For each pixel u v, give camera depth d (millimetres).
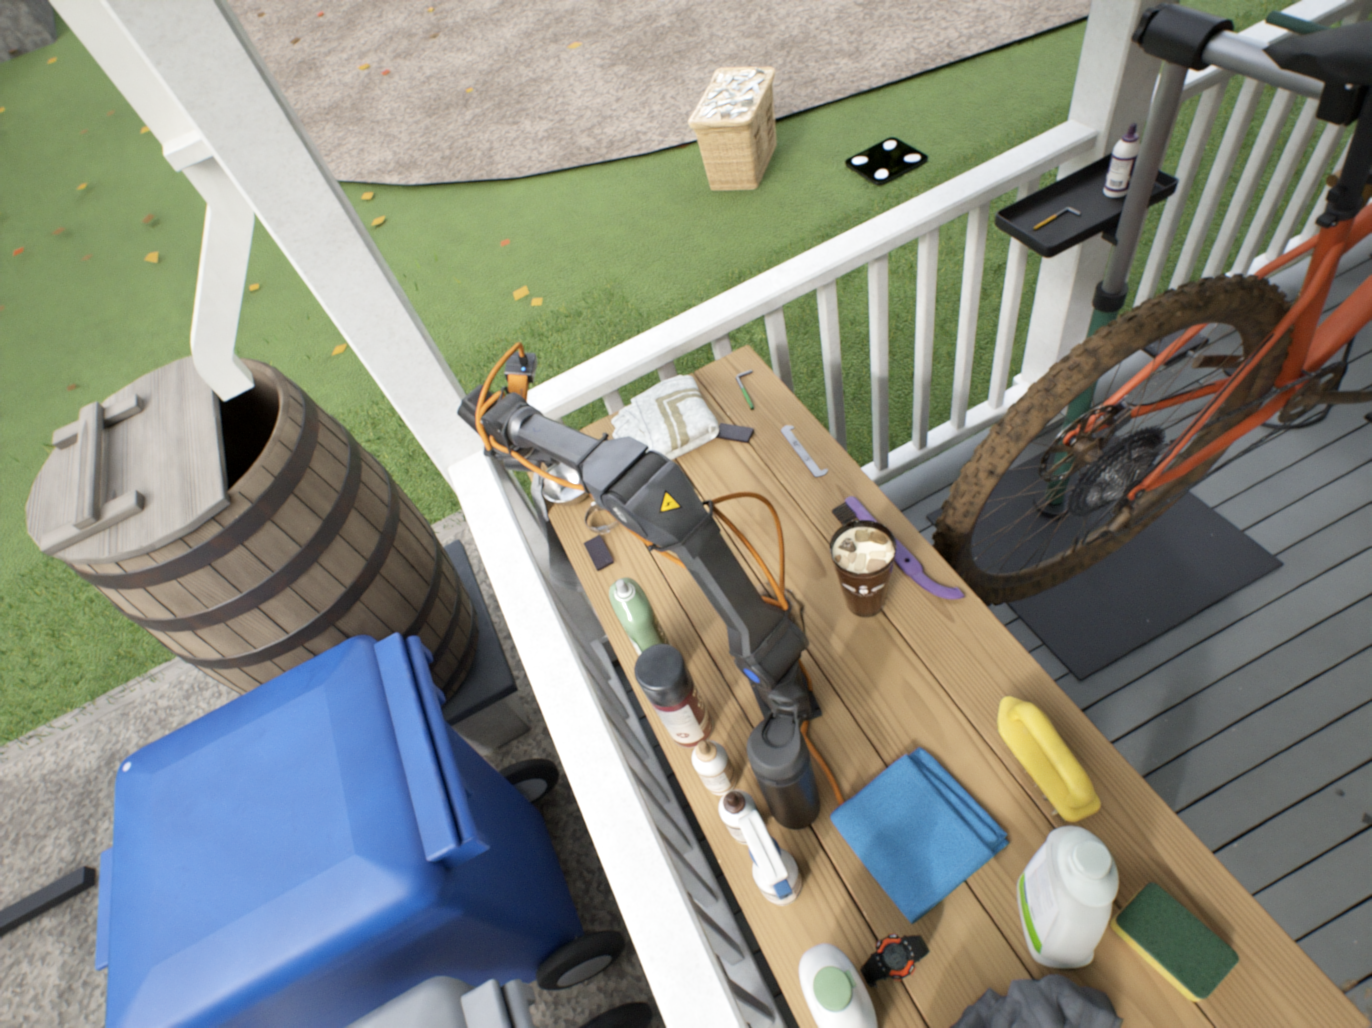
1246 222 2620
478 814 1448
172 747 1267
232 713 1280
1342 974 1463
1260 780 1666
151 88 1008
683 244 3279
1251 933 841
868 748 1043
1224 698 1774
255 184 1022
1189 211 2712
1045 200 1587
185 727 1291
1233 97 3001
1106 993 838
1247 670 1798
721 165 3336
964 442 2352
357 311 1198
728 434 1418
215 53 914
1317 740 1687
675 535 877
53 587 2920
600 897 1831
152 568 1251
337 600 1455
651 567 1295
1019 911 897
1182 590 1928
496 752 2110
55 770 2417
